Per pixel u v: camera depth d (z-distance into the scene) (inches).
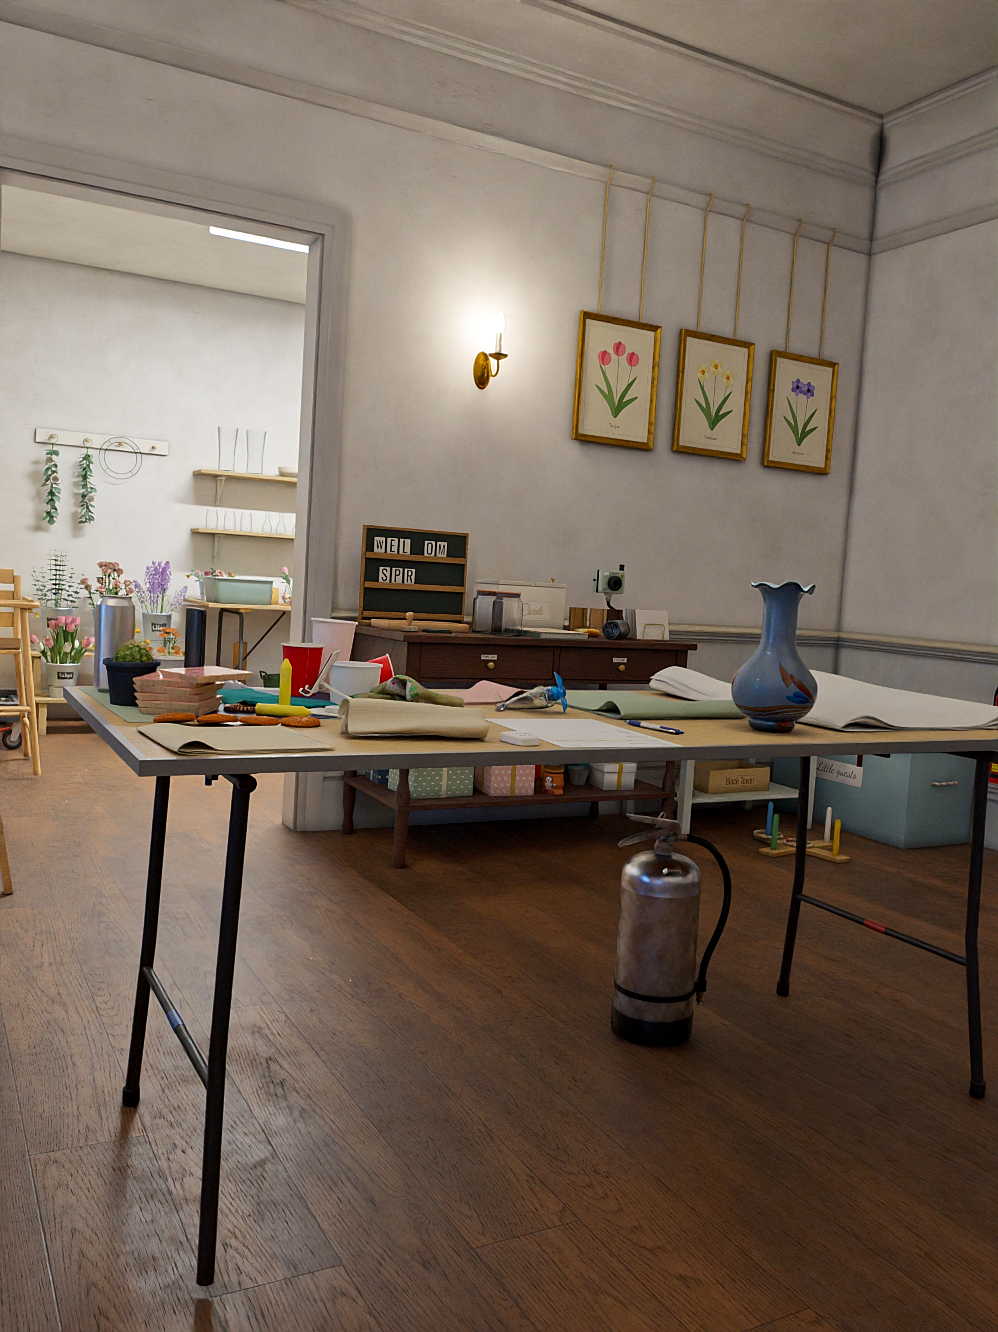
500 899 134.80
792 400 199.71
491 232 168.80
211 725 62.94
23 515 252.72
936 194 192.88
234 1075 84.00
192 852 147.62
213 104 147.46
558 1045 93.18
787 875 154.91
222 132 148.40
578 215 175.70
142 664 68.18
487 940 119.20
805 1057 93.74
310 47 152.80
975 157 185.76
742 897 142.26
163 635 244.86
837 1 157.41
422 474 167.50
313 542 159.78
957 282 188.77
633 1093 85.14
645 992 93.59
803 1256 65.21
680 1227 67.48
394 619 162.76
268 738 58.45
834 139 196.11
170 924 117.91
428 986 104.78
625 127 178.15
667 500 189.69
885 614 201.95
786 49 172.36
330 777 164.41
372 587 160.45
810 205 198.08
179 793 184.40
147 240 230.47
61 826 157.13
